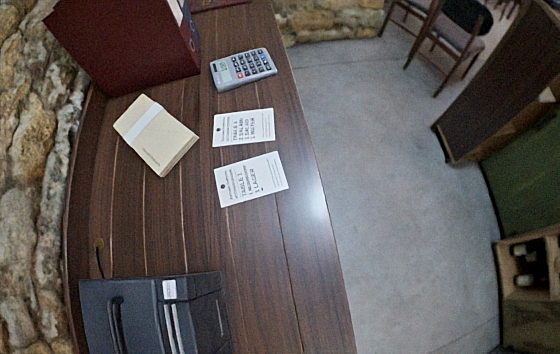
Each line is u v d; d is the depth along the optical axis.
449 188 1.281
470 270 1.093
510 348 0.726
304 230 0.390
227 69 0.505
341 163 1.387
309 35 1.677
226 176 0.432
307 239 0.385
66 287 0.303
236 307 0.352
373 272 1.160
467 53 1.121
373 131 1.448
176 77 0.527
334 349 0.318
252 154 0.445
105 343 0.210
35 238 0.279
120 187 0.442
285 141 0.450
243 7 0.630
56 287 0.309
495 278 1.046
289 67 0.517
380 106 1.512
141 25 0.364
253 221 0.401
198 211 0.413
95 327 0.218
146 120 0.468
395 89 1.559
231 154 0.448
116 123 0.477
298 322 0.339
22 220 0.256
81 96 0.479
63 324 0.276
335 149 1.421
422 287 1.101
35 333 0.202
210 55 0.554
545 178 0.717
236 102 0.491
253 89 0.500
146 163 0.456
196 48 0.513
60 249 0.350
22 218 0.256
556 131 0.598
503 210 1.080
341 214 1.284
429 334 0.998
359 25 1.622
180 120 0.487
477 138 1.005
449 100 1.508
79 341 0.274
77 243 0.366
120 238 0.403
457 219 1.210
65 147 0.406
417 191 1.293
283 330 0.335
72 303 0.300
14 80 0.245
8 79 0.222
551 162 0.663
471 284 1.063
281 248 0.383
